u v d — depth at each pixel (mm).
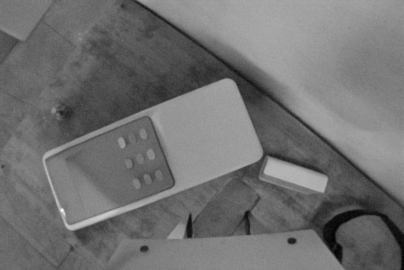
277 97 380
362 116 248
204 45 394
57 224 375
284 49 246
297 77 280
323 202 380
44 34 1169
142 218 377
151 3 374
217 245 164
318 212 379
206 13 289
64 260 1101
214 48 377
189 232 242
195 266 142
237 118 319
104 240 375
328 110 296
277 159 365
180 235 217
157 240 174
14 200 1117
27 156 382
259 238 169
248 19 241
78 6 1179
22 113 1144
